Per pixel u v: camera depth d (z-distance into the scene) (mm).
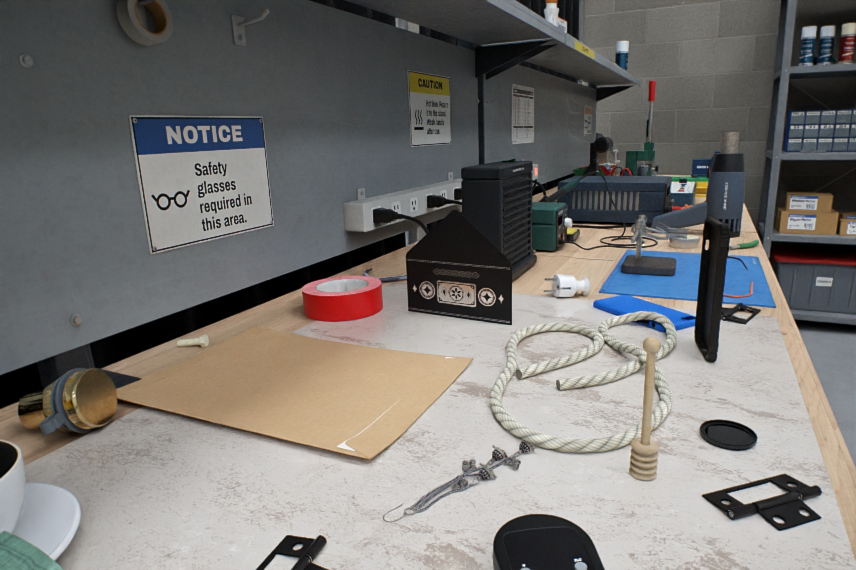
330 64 955
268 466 456
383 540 367
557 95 2353
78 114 579
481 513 390
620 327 745
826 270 3021
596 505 393
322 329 780
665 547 351
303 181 918
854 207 3249
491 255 756
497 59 1497
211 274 759
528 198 1065
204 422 531
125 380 625
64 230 576
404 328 772
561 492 409
